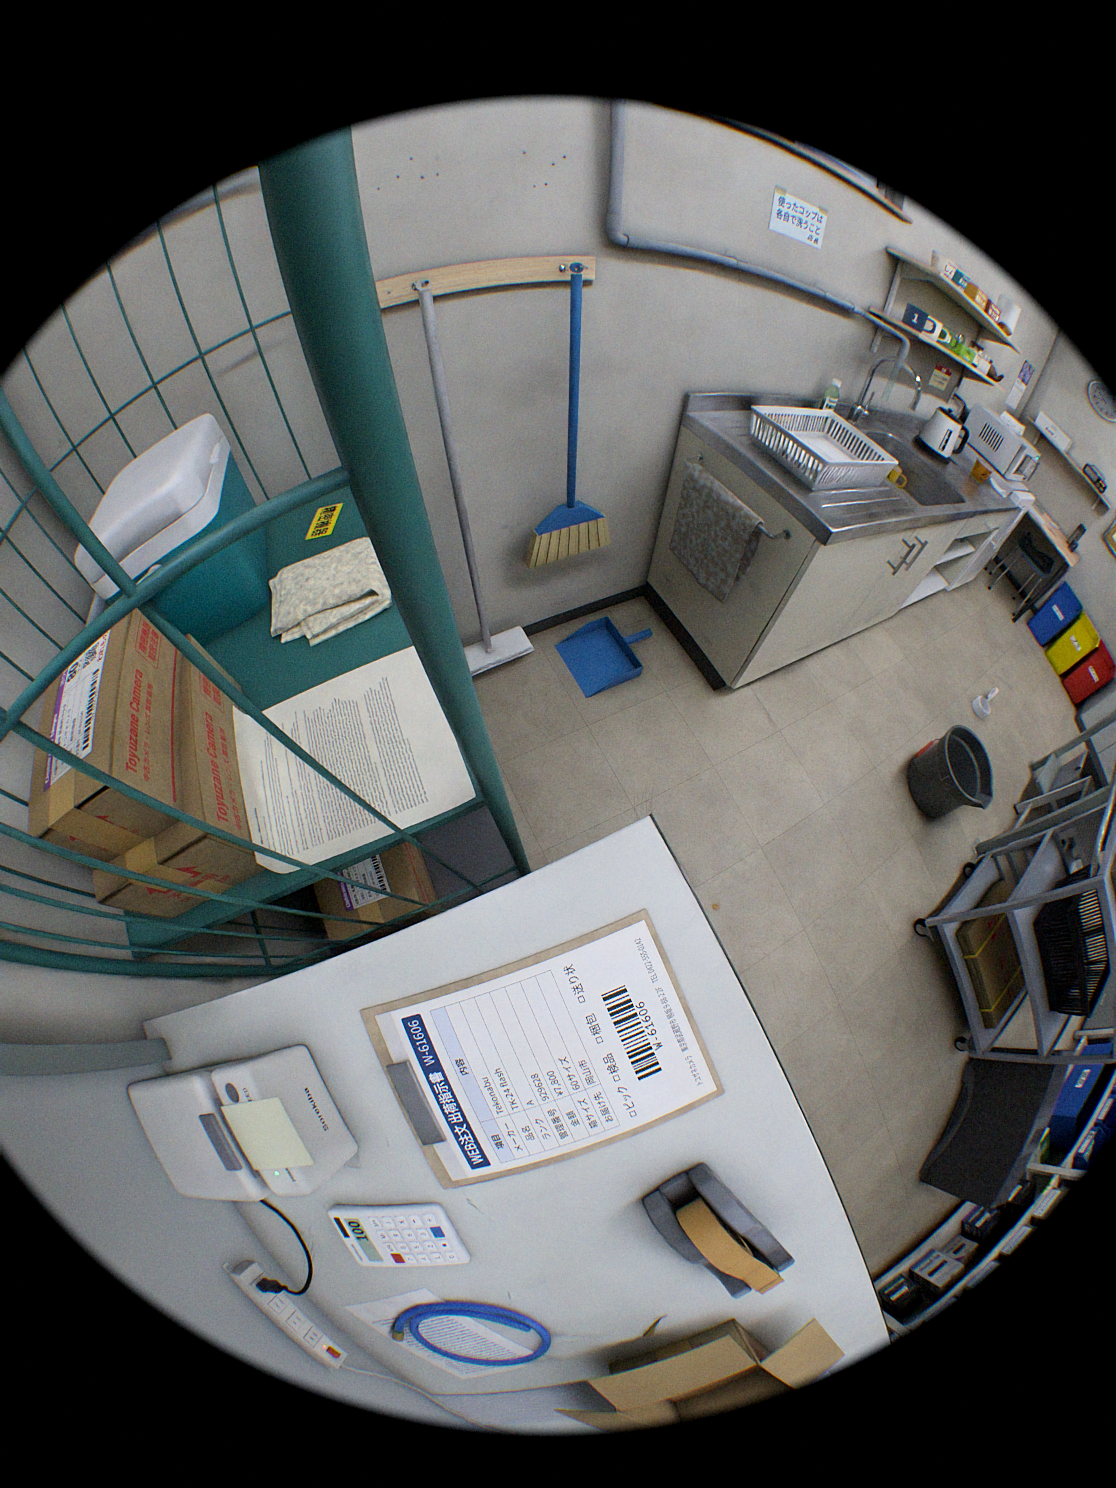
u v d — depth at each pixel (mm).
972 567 1567
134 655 290
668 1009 405
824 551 829
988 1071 812
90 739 237
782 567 943
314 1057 382
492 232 370
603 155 204
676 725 1466
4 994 158
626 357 734
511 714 1484
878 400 986
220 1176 204
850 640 1617
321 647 536
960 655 1623
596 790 1387
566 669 1545
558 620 1589
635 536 1349
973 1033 871
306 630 530
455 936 438
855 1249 237
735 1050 387
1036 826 935
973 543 1392
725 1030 396
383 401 89
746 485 900
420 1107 359
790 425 873
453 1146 348
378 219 272
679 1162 339
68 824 224
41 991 221
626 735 1453
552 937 438
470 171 218
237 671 528
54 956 242
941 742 1199
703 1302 236
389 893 576
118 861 300
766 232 384
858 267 431
